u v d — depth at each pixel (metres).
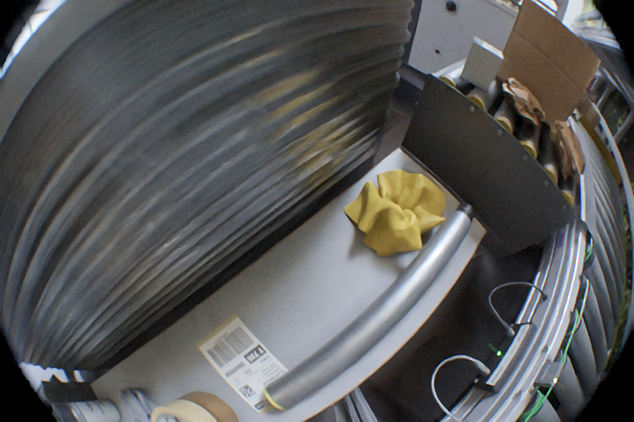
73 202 0.092
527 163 0.268
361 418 0.297
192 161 0.167
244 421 0.217
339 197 0.410
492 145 0.321
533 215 0.299
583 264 0.165
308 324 0.309
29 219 0.052
